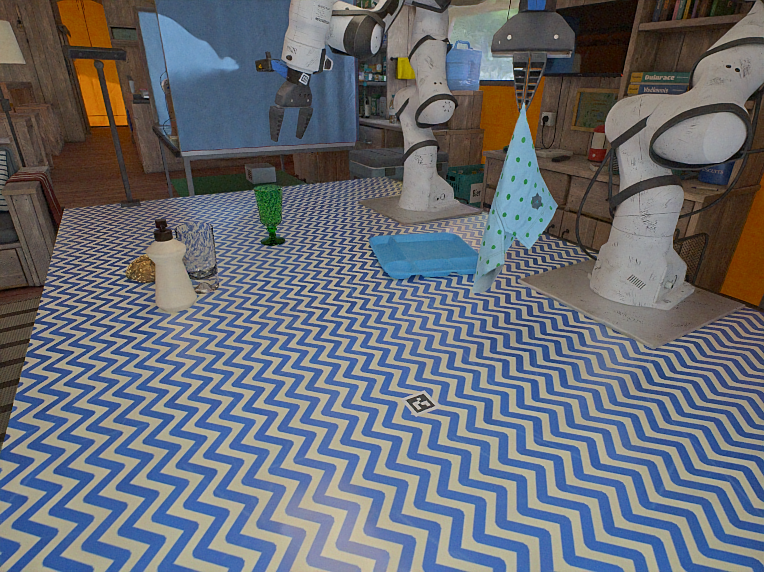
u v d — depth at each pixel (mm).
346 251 1170
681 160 772
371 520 459
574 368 708
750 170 1824
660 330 804
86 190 5148
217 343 758
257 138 3169
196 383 659
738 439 572
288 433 569
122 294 922
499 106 3208
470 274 1044
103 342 756
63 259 1090
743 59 752
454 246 1211
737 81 744
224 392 641
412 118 1439
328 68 1052
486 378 681
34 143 5510
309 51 960
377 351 743
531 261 1125
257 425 581
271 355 728
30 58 7958
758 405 633
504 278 1026
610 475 516
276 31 2981
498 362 720
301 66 972
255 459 530
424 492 491
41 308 861
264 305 887
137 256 1116
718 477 516
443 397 638
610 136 886
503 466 526
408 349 750
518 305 904
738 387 670
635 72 2053
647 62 2120
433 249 1187
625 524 459
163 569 410
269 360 715
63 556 420
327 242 1232
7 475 503
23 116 5635
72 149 7918
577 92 2519
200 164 6383
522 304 908
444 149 3197
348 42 988
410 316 855
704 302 910
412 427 582
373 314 860
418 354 737
